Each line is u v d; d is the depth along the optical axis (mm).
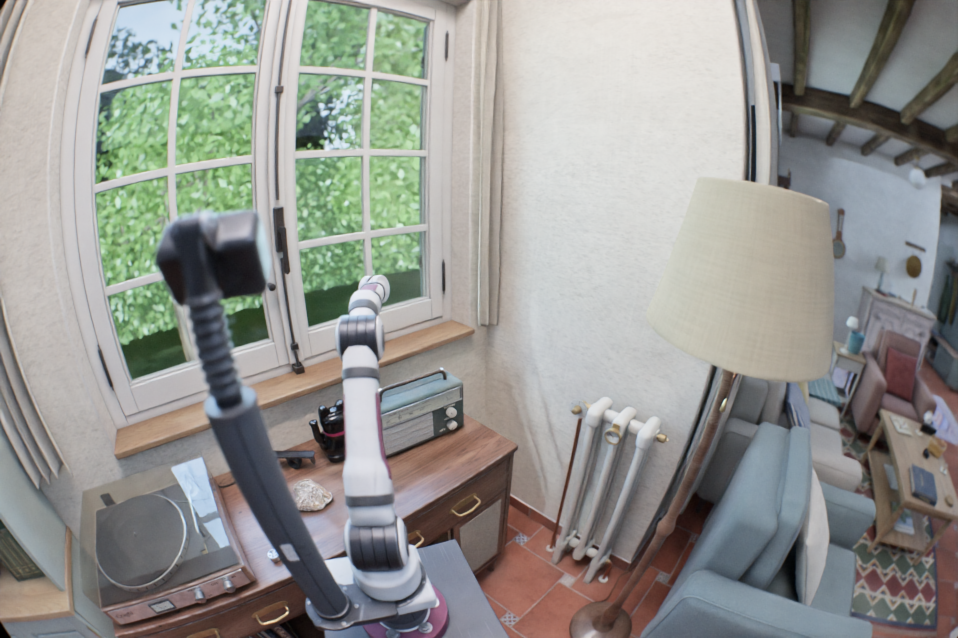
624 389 1155
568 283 1221
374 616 385
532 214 1254
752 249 420
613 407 1200
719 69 672
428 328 1439
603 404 1116
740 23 670
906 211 2089
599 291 1144
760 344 416
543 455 1496
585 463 1155
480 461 1011
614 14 808
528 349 1419
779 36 1239
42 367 381
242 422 248
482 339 1554
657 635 750
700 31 659
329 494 823
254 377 977
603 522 1334
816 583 540
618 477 1240
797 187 3294
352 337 498
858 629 279
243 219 247
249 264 251
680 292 532
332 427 927
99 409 547
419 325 1421
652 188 932
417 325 1414
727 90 682
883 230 2454
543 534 1552
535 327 1369
